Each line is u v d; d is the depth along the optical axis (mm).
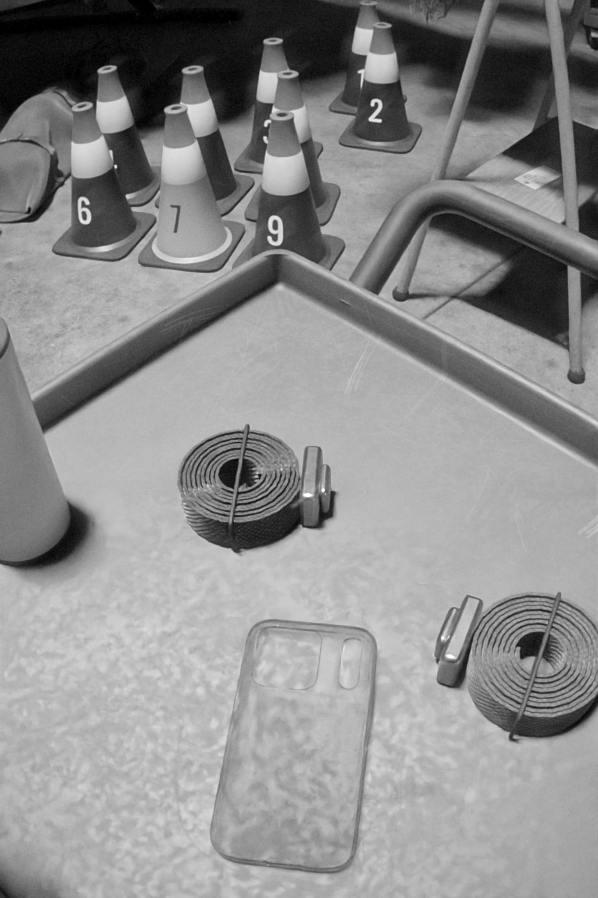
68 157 2587
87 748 435
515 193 1738
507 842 390
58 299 2108
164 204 2106
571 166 1524
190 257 2171
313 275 688
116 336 1987
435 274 2125
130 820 405
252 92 3027
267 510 519
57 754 432
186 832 401
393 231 668
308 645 481
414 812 406
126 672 470
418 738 437
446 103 2918
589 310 2013
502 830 395
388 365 649
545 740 431
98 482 573
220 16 3689
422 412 612
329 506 553
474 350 608
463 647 443
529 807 403
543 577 508
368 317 667
